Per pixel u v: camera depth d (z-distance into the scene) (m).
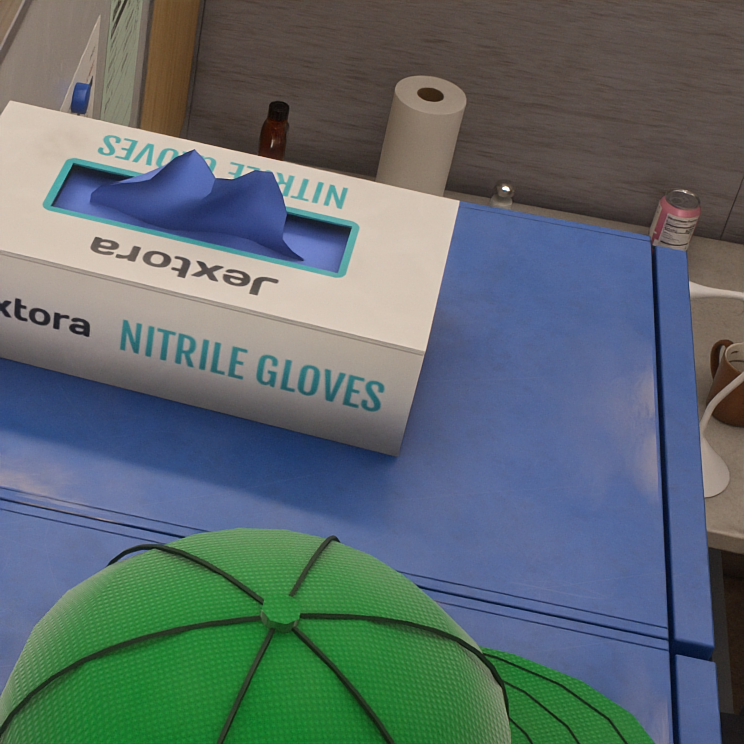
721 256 2.862
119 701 0.591
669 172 2.858
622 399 0.881
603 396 0.882
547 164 2.898
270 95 2.932
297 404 0.835
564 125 2.847
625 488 0.833
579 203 2.931
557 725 0.704
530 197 2.944
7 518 0.790
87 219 0.852
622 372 0.897
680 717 0.735
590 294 0.945
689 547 0.810
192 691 0.587
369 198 0.882
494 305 0.932
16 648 0.734
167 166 0.858
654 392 0.887
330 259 0.856
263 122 2.967
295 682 0.586
